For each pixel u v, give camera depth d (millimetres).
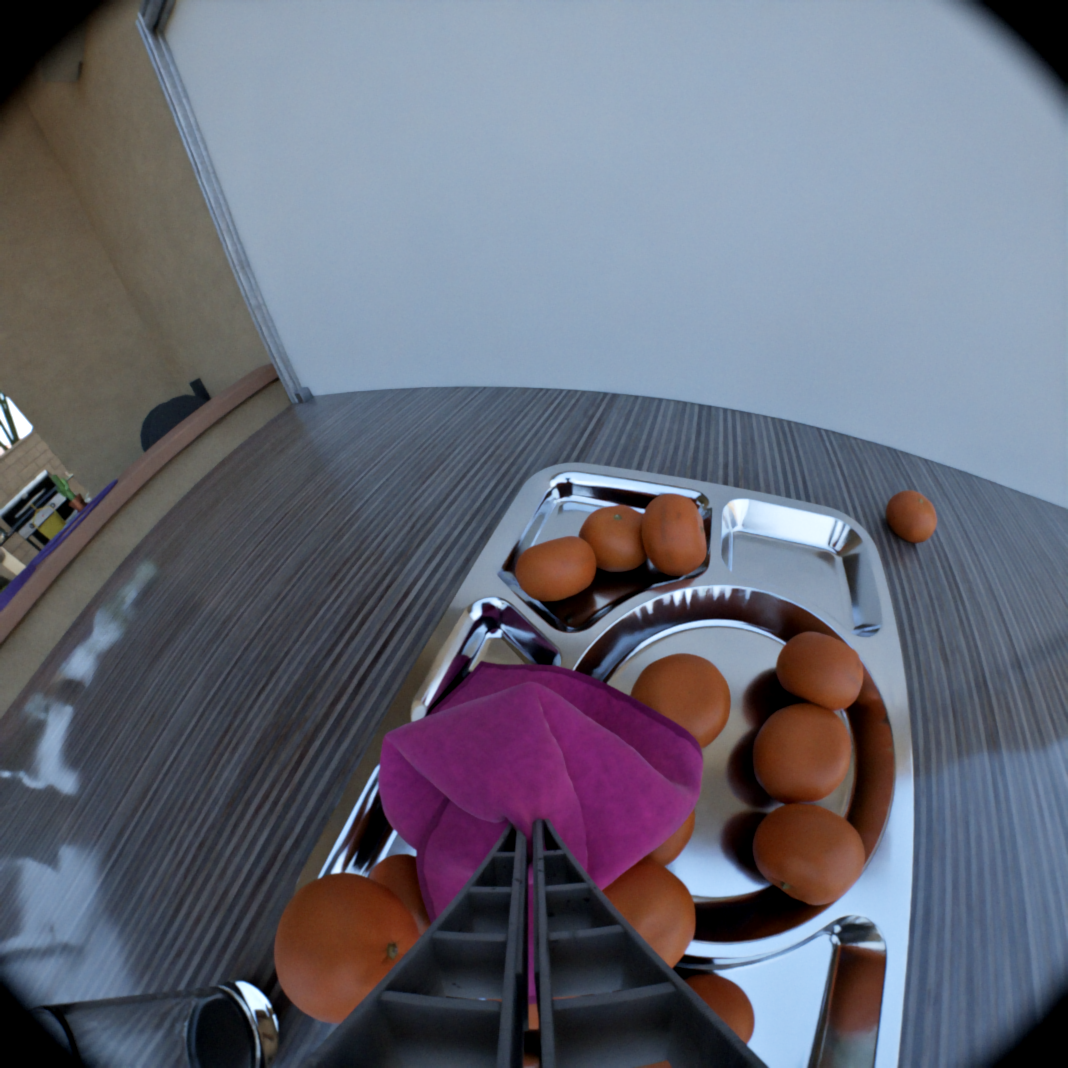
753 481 300
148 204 433
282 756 180
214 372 955
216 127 232
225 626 263
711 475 312
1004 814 74
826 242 207
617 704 162
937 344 206
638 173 235
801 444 331
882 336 239
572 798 98
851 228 184
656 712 149
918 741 125
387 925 68
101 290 666
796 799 112
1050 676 104
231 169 294
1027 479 210
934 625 168
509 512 277
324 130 246
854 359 273
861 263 202
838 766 109
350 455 439
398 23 138
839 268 218
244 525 374
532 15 127
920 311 197
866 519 248
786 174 179
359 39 151
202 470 663
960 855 74
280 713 203
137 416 1025
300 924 54
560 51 152
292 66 171
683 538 199
